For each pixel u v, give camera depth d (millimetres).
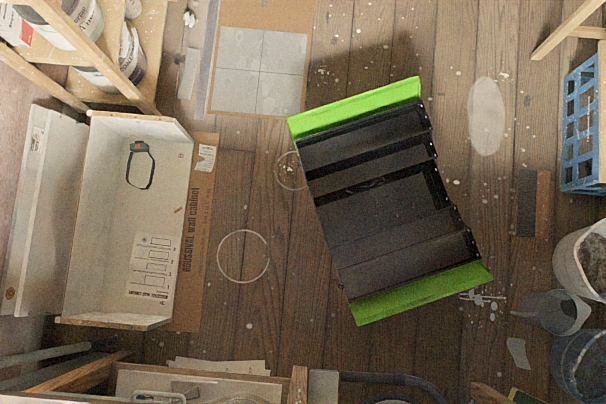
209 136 1891
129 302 1798
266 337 1805
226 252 1841
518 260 1845
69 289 1557
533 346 1806
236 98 1910
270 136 1898
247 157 1886
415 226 1754
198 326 1804
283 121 1905
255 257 1840
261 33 1943
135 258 1813
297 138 1740
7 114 1494
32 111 1605
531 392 1786
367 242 1746
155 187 1851
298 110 1905
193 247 1839
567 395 1786
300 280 1830
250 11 1956
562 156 1883
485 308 1822
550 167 1889
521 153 1895
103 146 1706
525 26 1959
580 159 1750
